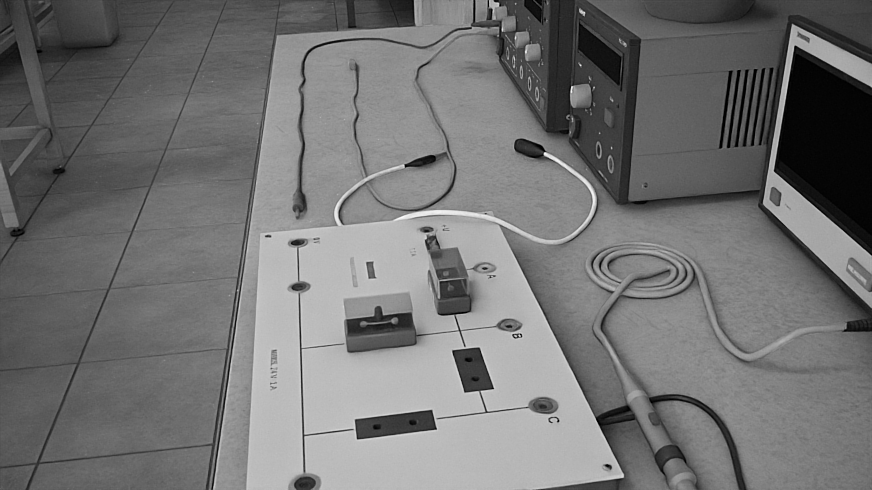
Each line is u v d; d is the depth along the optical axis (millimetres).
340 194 795
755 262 659
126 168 2935
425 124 955
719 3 697
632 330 583
